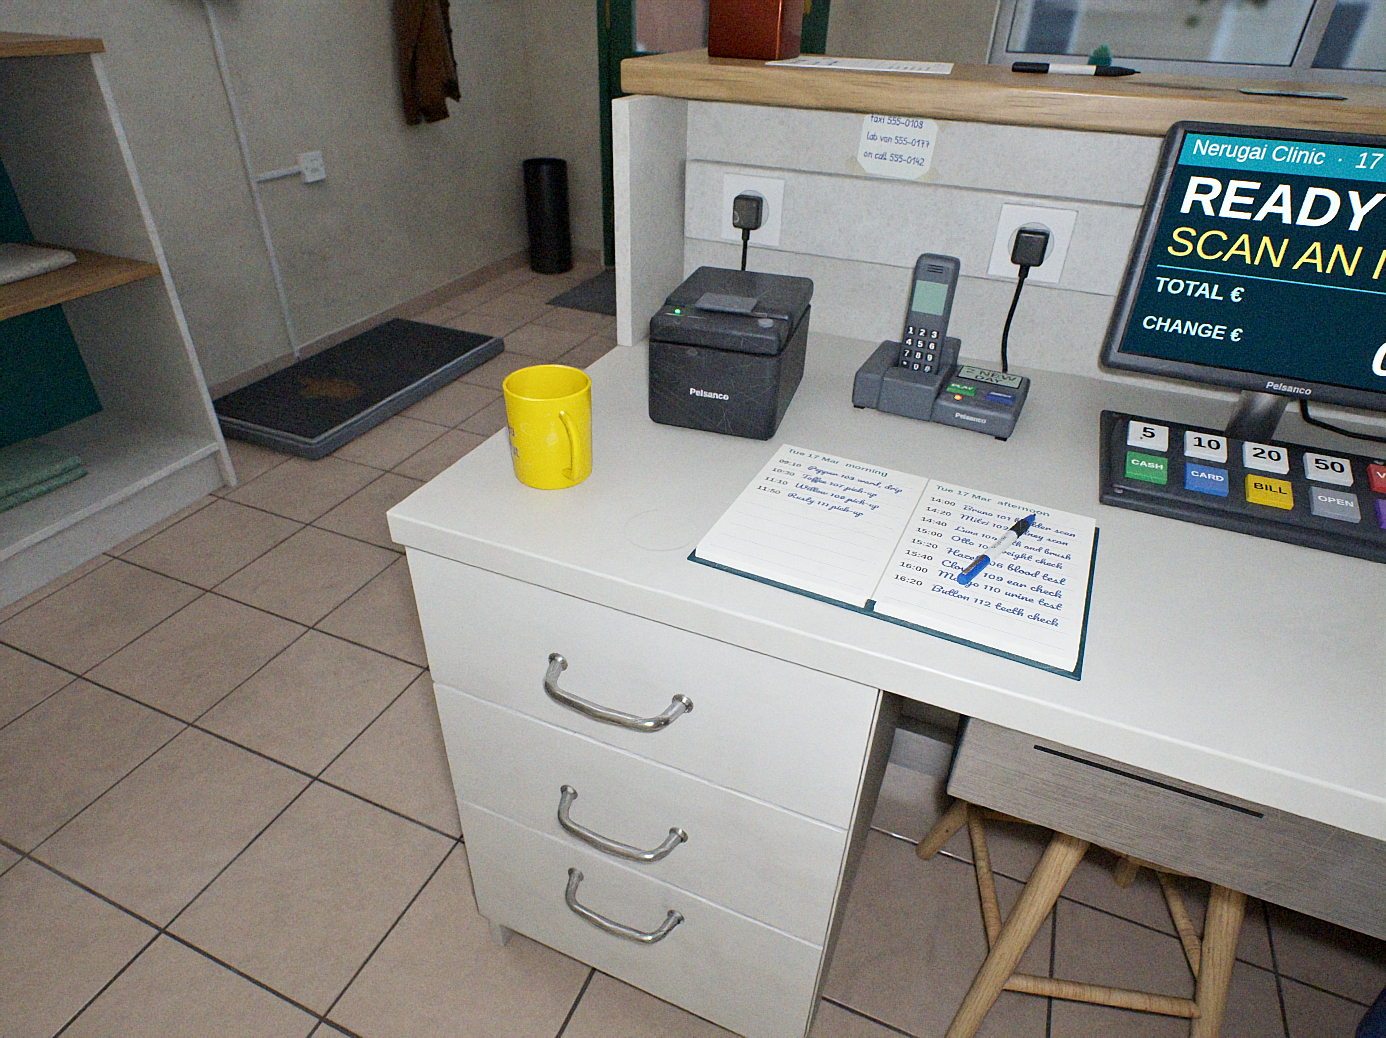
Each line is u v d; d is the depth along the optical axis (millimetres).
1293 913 1255
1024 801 642
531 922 1066
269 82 2506
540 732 841
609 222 3882
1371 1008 1083
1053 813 637
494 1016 1102
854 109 896
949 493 769
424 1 2799
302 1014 1098
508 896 1055
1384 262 724
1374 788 509
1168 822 598
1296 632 632
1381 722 555
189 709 1545
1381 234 719
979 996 1007
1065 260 966
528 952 1176
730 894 853
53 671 1619
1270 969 1183
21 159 1884
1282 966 1186
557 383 798
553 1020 1100
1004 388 924
